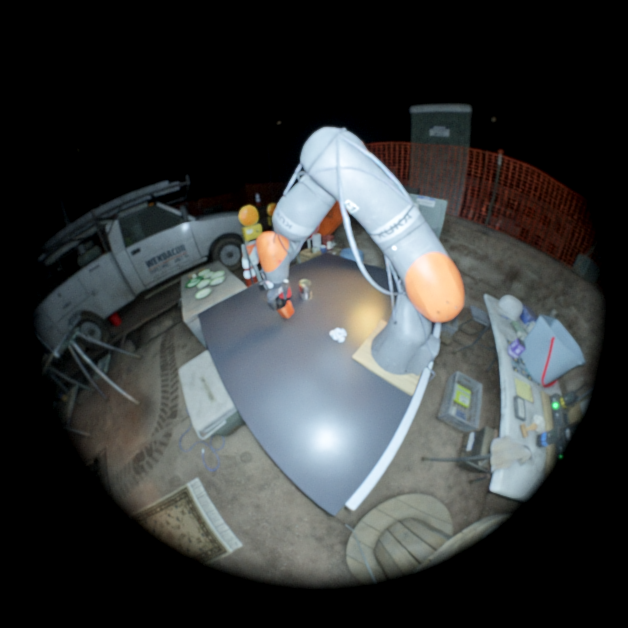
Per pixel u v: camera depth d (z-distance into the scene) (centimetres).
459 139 102.1
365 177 20.2
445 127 102.9
